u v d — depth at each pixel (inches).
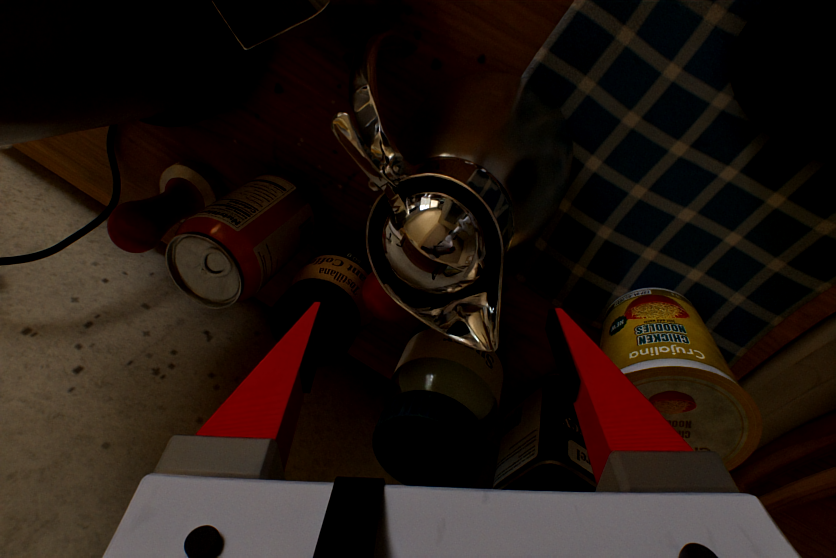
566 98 12.11
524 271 14.72
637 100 11.68
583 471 13.39
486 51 12.19
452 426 12.13
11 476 12.00
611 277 14.05
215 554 3.20
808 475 15.87
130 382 15.16
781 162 11.35
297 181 15.03
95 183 18.32
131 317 16.80
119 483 12.99
